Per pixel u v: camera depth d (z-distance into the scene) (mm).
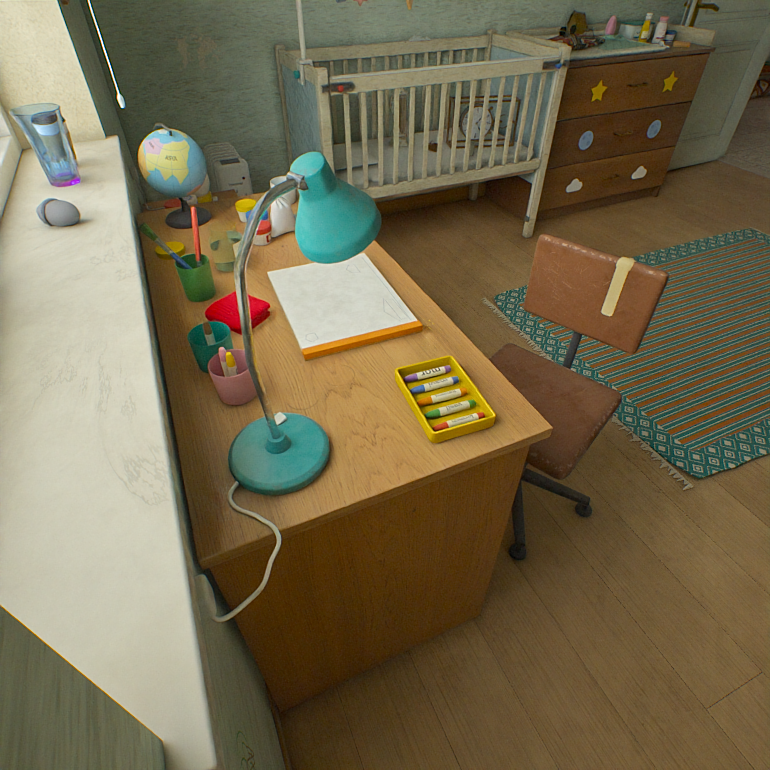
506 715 1138
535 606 1322
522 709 1147
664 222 3078
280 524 687
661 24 2826
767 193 3413
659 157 3136
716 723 1125
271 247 1298
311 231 605
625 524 1505
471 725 1124
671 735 1109
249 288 1147
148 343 632
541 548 1448
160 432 518
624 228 3018
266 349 978
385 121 2788
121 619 376
